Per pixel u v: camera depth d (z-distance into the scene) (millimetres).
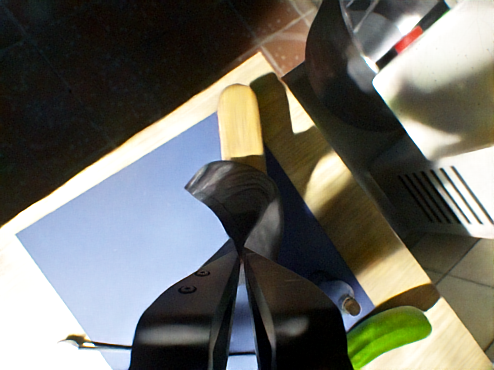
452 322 407
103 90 1183
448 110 315
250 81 383
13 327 311
